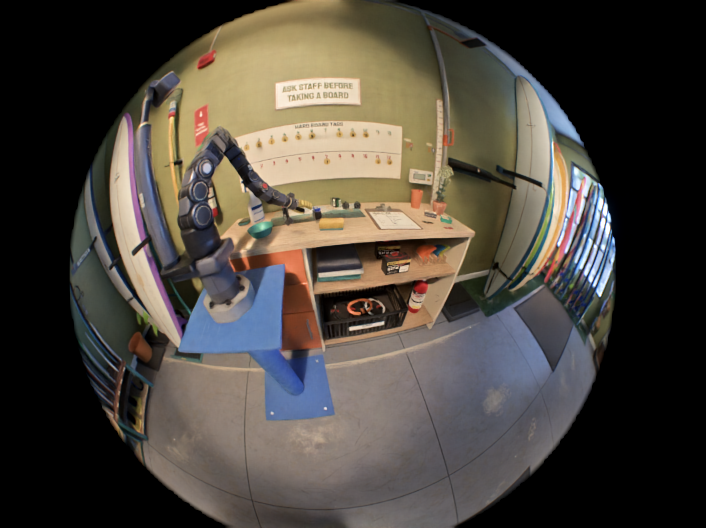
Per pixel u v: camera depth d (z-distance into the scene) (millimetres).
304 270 728
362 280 906
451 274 991
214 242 317
